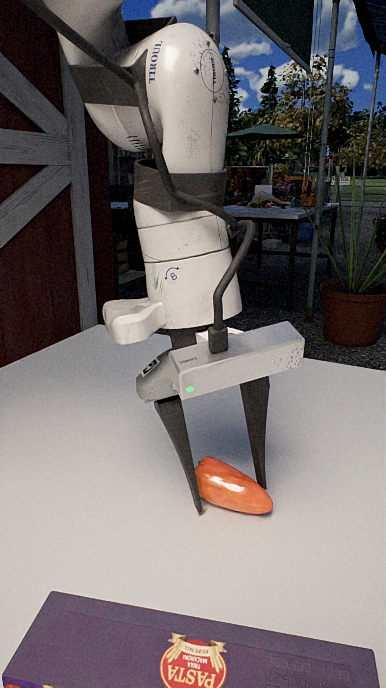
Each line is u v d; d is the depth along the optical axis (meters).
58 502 0.450
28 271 2.277
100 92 0.327
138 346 0.857
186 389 0.307
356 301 2.933
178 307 0.358
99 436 0.563
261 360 0.315
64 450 0.534
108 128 0.352
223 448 0.540
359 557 0.387
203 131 0.326
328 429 0.581
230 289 0.366
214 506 0.445
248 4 1.563
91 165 2.668
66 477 0.487
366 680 0.164
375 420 0.602
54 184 2.327
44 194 2.274
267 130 11.694
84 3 0.286
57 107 2.303
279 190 9.771
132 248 6.307
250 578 0.366
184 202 0.334
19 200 2.136
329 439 0.559
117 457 0.522
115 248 3.443
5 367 0.762
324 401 0.652
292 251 3.734
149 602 0.345
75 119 2.400
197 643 0.176
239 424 0.591
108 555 0.388
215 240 0.354
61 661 0.170
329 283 3.299
